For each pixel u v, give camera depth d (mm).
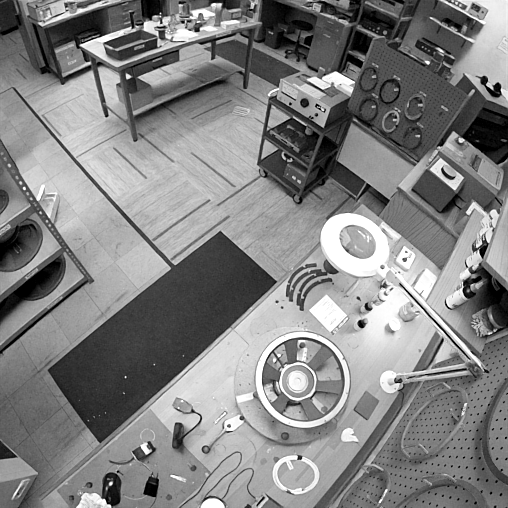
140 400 1758
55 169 2567
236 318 2097
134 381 1810
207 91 3376
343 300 1256
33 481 1398
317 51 3636
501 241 650
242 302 2159
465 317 828
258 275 2274
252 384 1012
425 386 975
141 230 2348
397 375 1031
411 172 1473
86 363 1817
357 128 2230
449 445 610
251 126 3113
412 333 1216
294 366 1011
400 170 2188
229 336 1132
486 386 655
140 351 1907
